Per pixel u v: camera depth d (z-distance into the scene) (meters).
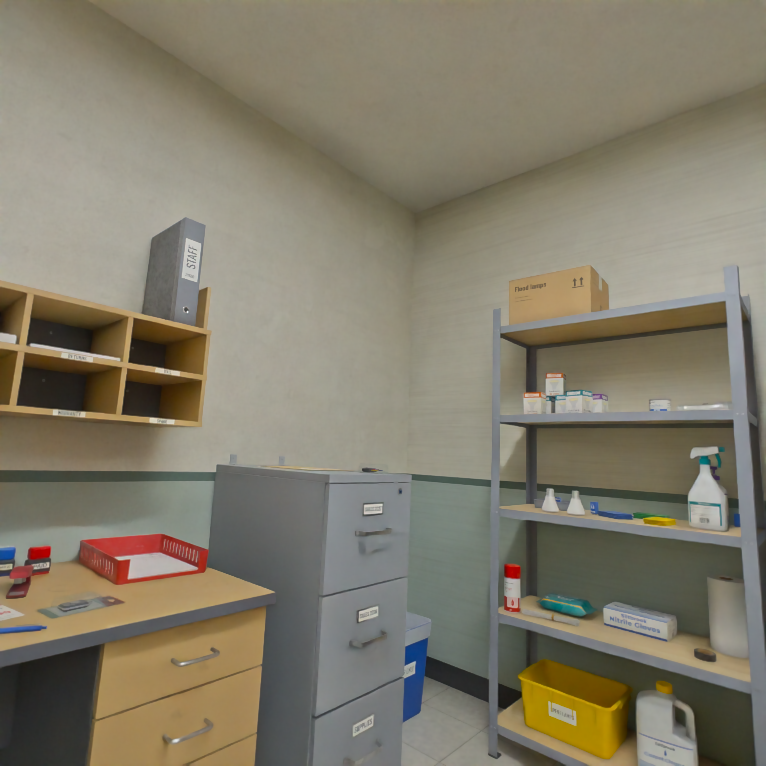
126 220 1.707
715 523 1.548
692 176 1.997
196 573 1.418
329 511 1.440
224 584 1.324
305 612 1.435
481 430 2.480
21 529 1.424
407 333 2.862
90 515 1.560
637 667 1.877
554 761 1.828
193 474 1.826
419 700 2.124
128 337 1.396
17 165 1.478
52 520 1.483
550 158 2.402
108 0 1.658
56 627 0.963
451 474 2.561
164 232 1.678
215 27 1.745
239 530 1.718
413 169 2.548
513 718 1.891
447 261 2.784
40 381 1.476
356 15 1.670
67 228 1.567
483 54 1.806
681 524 1.687
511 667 2.203
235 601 1.188
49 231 1.529
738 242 1.857
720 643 1.595
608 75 1.876
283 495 1.583
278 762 1.420
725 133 1.939
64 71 1.592
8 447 1.414
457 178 2.611
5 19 1.480
